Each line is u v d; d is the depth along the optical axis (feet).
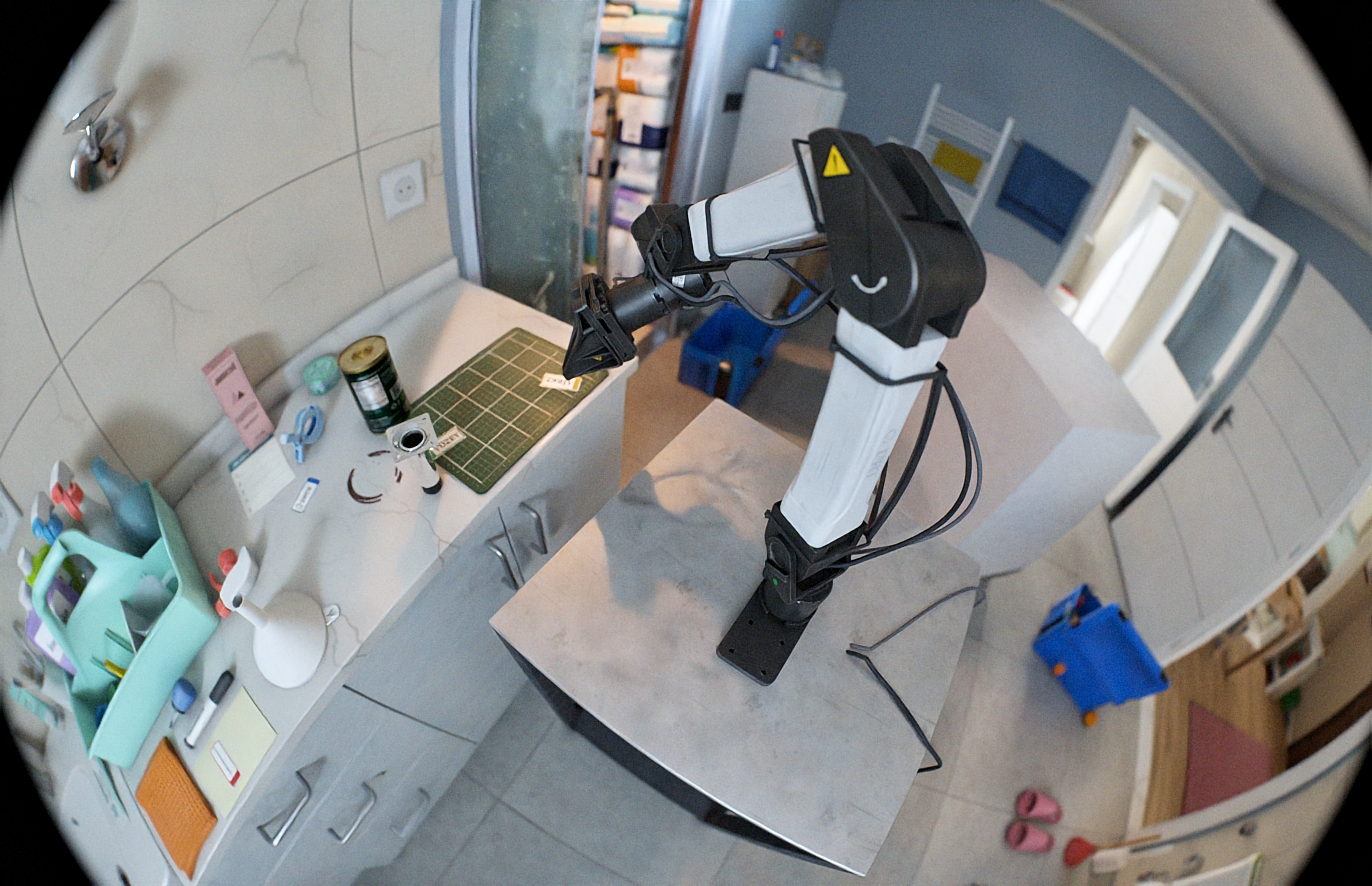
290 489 1.644
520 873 2.653
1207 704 3.934
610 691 1.360
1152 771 3.325
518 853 2.776
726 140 5.497
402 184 2.069
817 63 6.672
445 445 1.962
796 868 3.002
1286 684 3.188
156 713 0.727
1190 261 5.698
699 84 4.467
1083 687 4.067
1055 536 4.349
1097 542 6.138
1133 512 5.857
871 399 0.942
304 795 1.075
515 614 1.465
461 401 2.150
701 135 4.985
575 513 2.984
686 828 3.192
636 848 3.009
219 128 0.858
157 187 0.701
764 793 1.205
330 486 1.711
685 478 1.960
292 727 1.044
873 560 1.838
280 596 1.283
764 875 2.945
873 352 0.869
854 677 1.500
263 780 0.876
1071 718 4.053
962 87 5.843
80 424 0.658
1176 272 6.323
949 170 6.934
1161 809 2.832
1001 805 3.371
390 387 1.823
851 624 1.637
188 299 1.156
